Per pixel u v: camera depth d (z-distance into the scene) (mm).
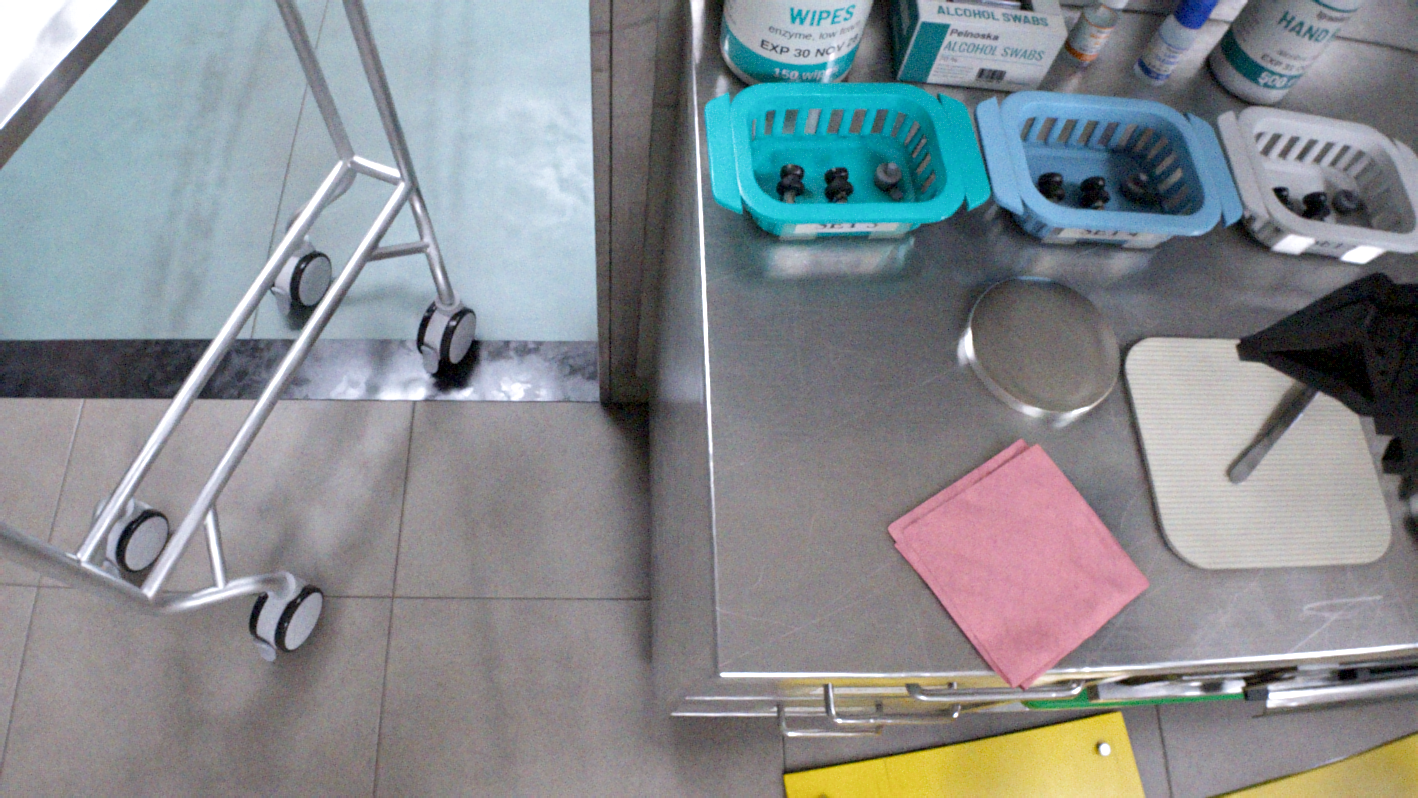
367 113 1716
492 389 1462
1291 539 482
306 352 1191
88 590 920
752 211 531
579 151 1677
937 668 458
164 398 1452
